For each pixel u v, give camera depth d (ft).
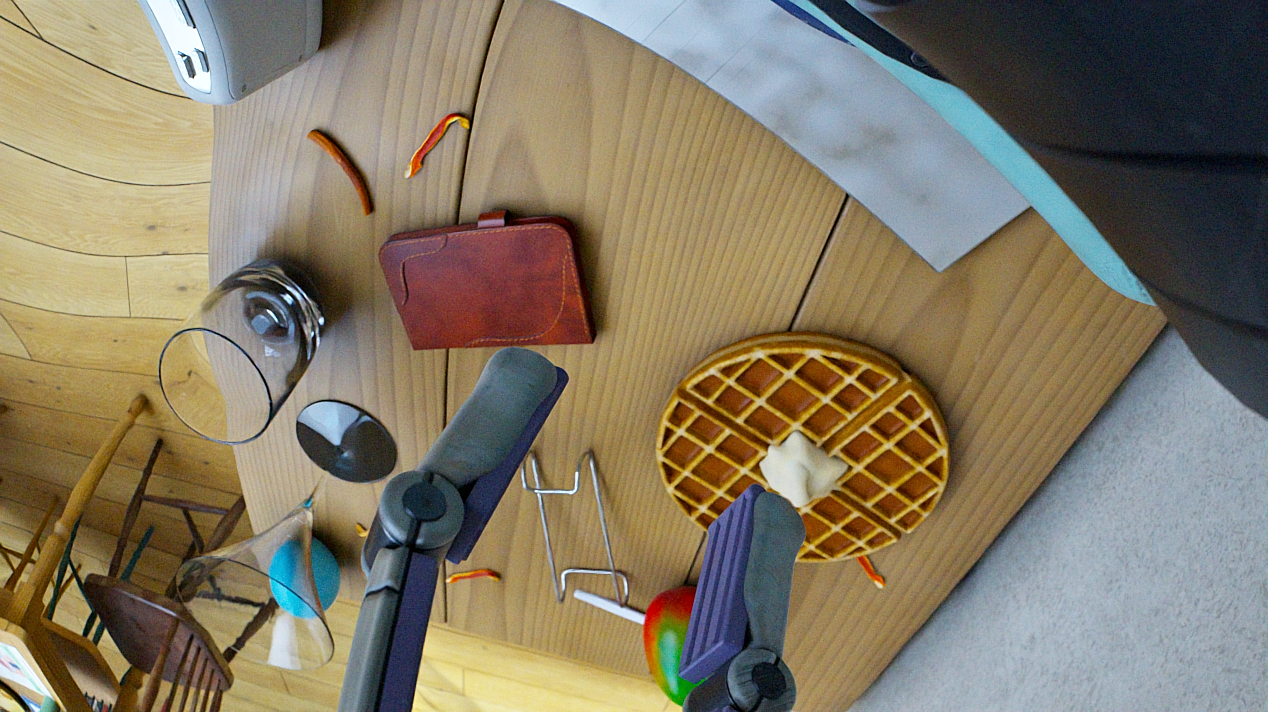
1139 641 1.236
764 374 1.393
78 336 4.114
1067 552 1.528
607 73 0.973
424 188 1.146
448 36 0.886
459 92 0.990
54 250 3.463
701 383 1.424
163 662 4.351
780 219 1.174
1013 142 0.464
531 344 1.377
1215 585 1.075
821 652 2.168
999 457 1.534
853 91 0.937
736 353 1.352
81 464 5.442
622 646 2.248
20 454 5.273
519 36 0.905
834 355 1.321
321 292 1.326
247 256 1.234
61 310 3.874
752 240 1.211
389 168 1.106
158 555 6.584
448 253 1.214
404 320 1.340
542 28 0.896
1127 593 1.300
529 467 1.697
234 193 1.092
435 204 1.174
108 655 8.764
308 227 1.195
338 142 1.044
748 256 1.237
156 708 9.950
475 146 1.081
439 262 1.230
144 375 4.601
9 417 4.830
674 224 1.198
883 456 1.521
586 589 2.044
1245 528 1.026
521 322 1.338
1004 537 1.816
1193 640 1.101
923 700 2.041
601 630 2.192
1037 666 1.541
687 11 0.843
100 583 4.389
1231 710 0.983
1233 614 1.022
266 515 1.910
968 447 1.524
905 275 1.232
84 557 6.768
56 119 2.849
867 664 2.193
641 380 1.477
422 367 1.482
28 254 3.494
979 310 1.267
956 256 1.144
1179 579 1.165
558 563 1.966
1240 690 0.974
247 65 0.684
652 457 1.641
